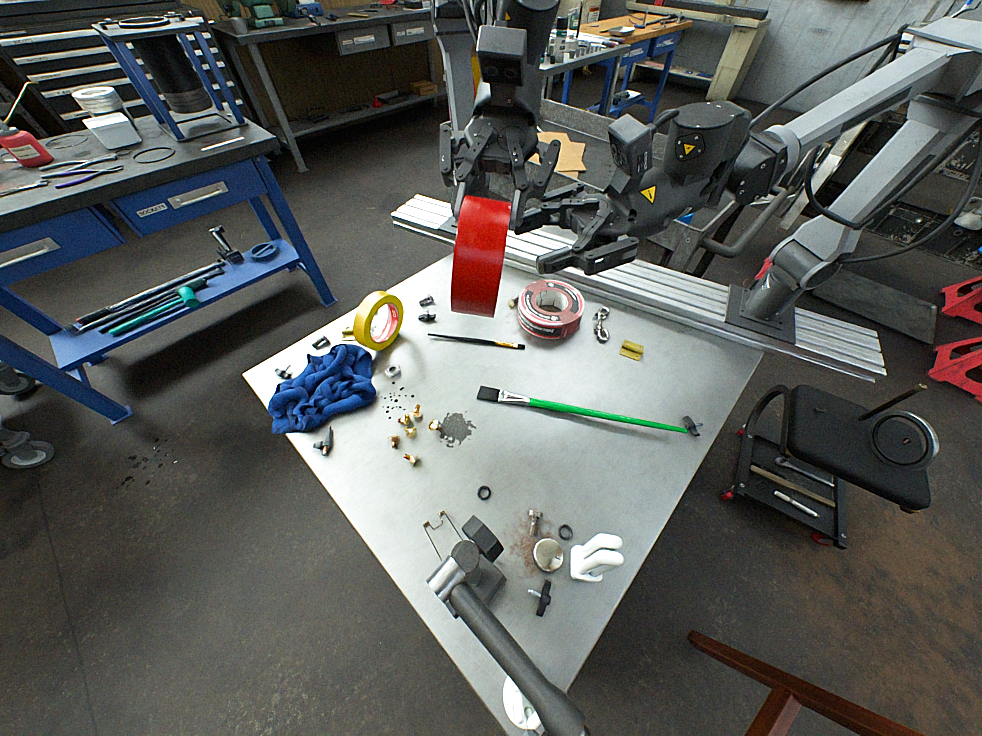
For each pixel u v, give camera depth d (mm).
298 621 1081
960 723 961
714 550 1226
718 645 964
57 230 1061
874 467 1006
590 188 907
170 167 1150
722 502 1330
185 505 1286
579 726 211
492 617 248
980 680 1018
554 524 484
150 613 1084
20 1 1761
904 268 2283
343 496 502
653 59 4937
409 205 941
